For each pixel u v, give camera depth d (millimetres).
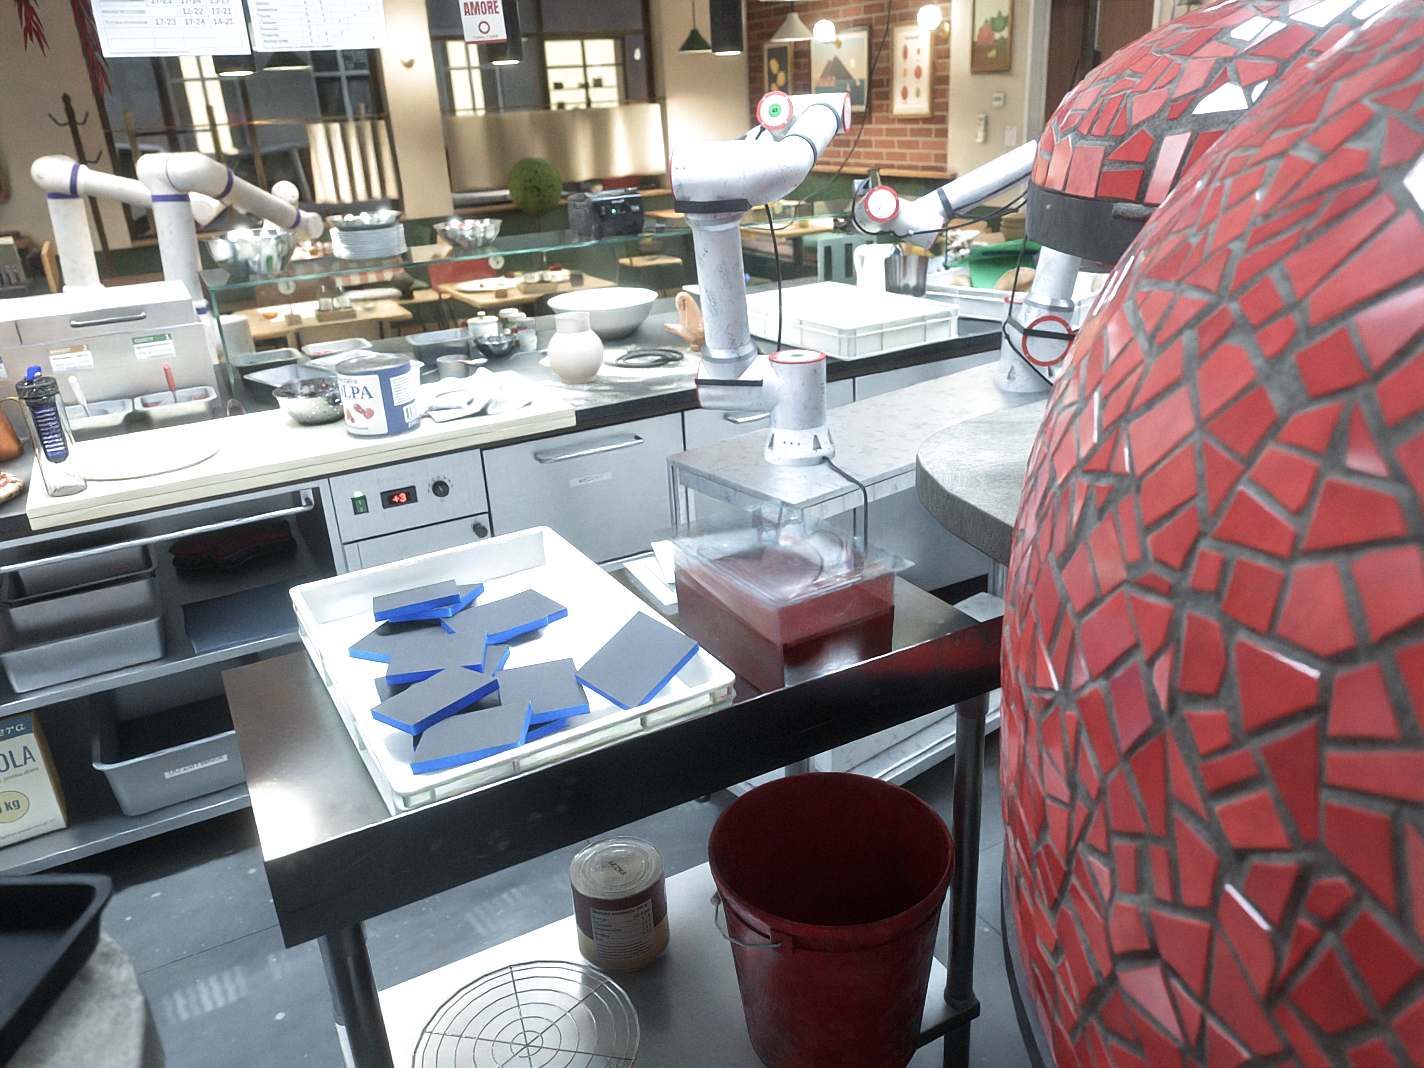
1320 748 535
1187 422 666
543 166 7763
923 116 6967
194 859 2526
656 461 2710
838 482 2101
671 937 1836
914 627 1504
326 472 2263
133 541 2143
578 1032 1623
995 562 3147
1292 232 652
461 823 1094
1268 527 580
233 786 2513
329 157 7564
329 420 2457
